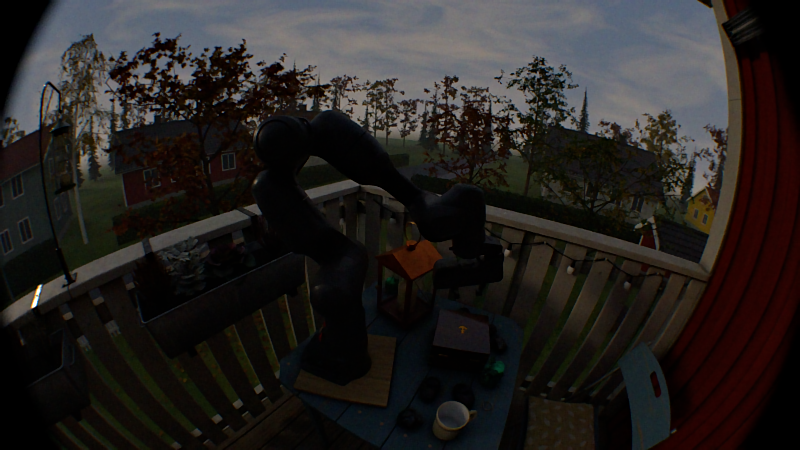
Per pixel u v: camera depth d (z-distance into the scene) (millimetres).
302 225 497
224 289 566
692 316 557
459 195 574
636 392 451
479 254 614
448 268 641
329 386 608
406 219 1272
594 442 521
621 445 595
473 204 572
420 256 858
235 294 603
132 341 418
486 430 500
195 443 571
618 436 662
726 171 415
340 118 492
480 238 602
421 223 576
